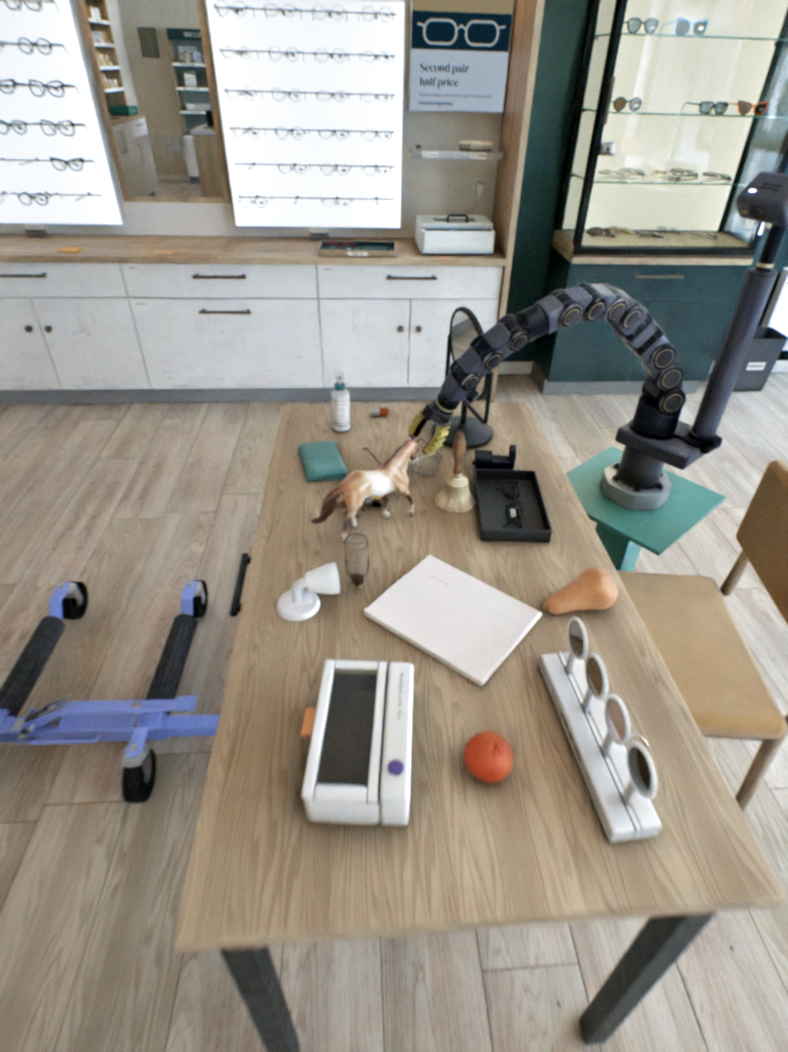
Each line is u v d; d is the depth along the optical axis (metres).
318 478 1.263
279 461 1.326
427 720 0.811
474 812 0.713
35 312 2.802
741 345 1.229
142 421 3.000
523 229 3.106
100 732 1.517
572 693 0.823
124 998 1.160
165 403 3.163
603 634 0.944
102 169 2.753
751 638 1.950
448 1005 1.166
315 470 1.268
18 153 2.692
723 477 2.726
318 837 0.685
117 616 1.952
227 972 1.198
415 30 2.544
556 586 1.029
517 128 2.539
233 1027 1.130
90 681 1.746
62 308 2.793
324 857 0.668
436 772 0.752
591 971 1.216
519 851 0.679
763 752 1.235
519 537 1.115
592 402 3.308
